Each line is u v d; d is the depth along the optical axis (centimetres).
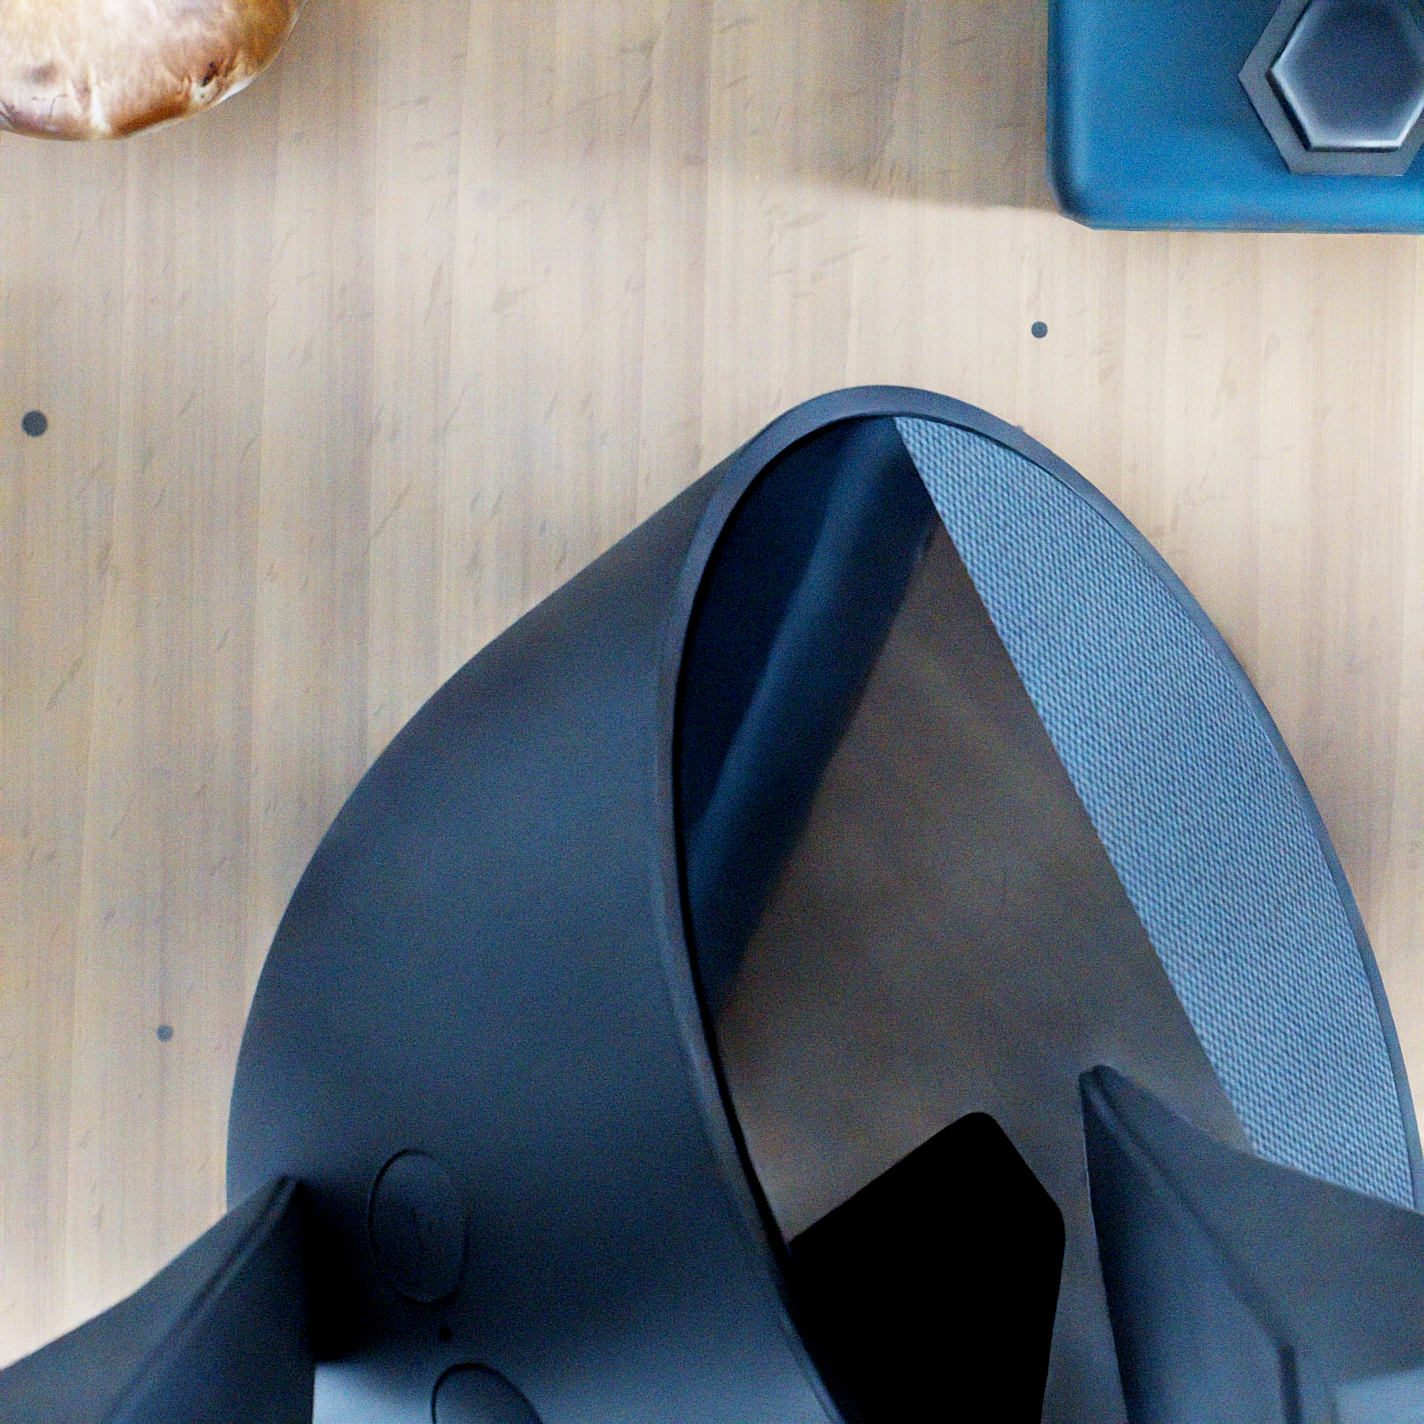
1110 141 28.8
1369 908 31.1
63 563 30.7
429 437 30.7
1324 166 28.7
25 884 30.7
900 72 30.8
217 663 30.7
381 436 30.7
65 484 30.7
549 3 30.7
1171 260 30.9
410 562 30.8
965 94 30.8
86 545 30.7
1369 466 31.0
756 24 30.7
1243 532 30.9
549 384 30.8
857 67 30.8
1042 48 30.8
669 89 30.7
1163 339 30.9
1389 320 30.9
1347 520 31.0
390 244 30.7
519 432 30.8
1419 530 31.0
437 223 30.7
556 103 30.7
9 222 30.6
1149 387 30.9
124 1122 30.8
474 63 30.7
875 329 30.8
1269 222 29.2
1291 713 31.0
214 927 30.8
